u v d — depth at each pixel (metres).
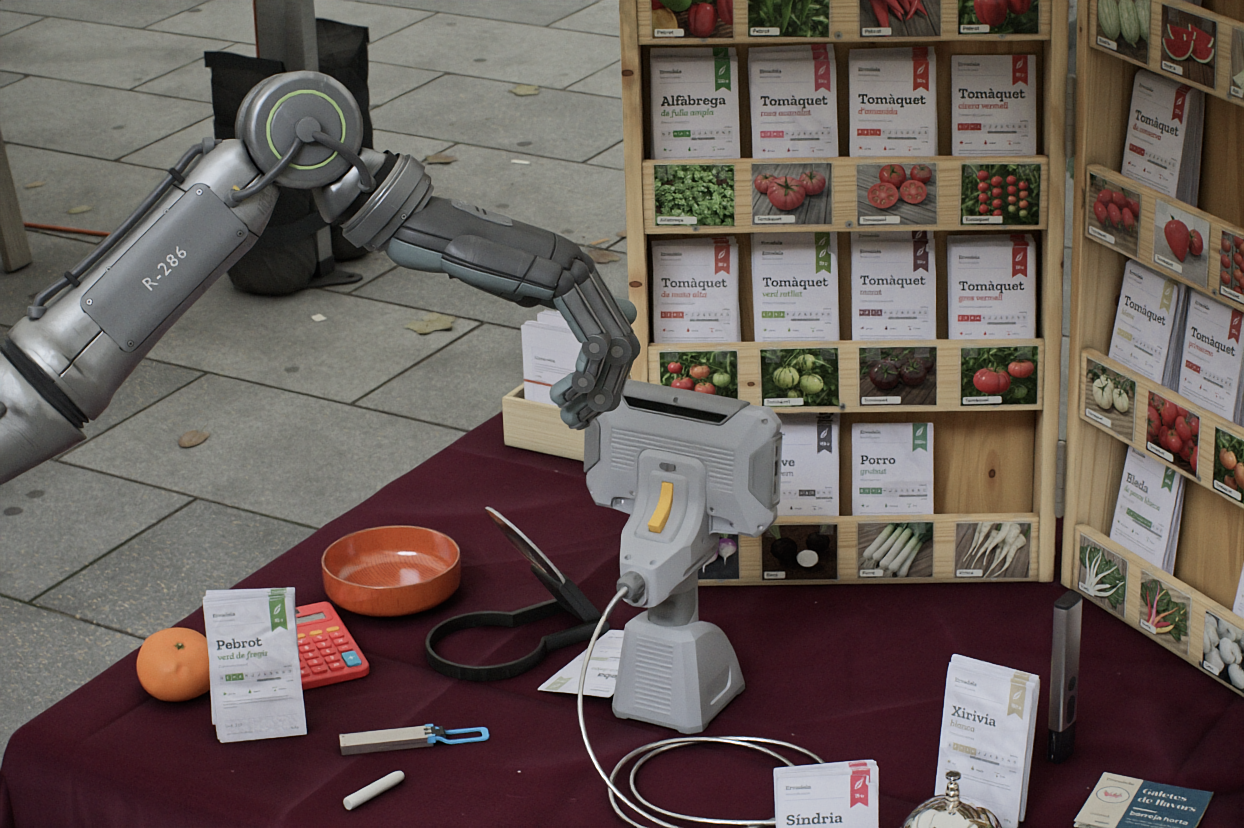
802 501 2.508
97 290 1.736
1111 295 2.385
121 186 5.814
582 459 2.758
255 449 4.611
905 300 2.441
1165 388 2.310
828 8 2.295
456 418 4.693
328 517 4.375
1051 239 2.365
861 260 2.437
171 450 4.619
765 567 2.503
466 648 2.428
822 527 2.485
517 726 2.306
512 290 1.775
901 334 2.447
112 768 2.275
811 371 2.425
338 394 4.801
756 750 2.257
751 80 2.373
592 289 1.800
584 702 2.337
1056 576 2.506
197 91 6.387
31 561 4.270
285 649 2.283
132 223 1.747
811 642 2.415
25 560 4.273
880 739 2.265
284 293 5.196
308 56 5.112
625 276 5.244
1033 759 2.226
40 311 1.738
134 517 4.396
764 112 2.377
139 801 2.262
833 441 2.497
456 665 2.375
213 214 1.746
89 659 3.984
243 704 2.289
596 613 2.437
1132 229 2.285
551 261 1.776
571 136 5.986
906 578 2.502
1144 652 2.374
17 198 5.778
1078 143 2.321
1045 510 2.467
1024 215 2.359
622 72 2.325
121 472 4.549
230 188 1.746
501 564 2.568
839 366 2.424
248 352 4.983
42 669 3.961
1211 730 2.252
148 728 2.320
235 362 4.944
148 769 2.263
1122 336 2.383
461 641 2.440
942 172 2.349
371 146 5.312
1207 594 2.411
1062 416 4.614
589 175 5.757
